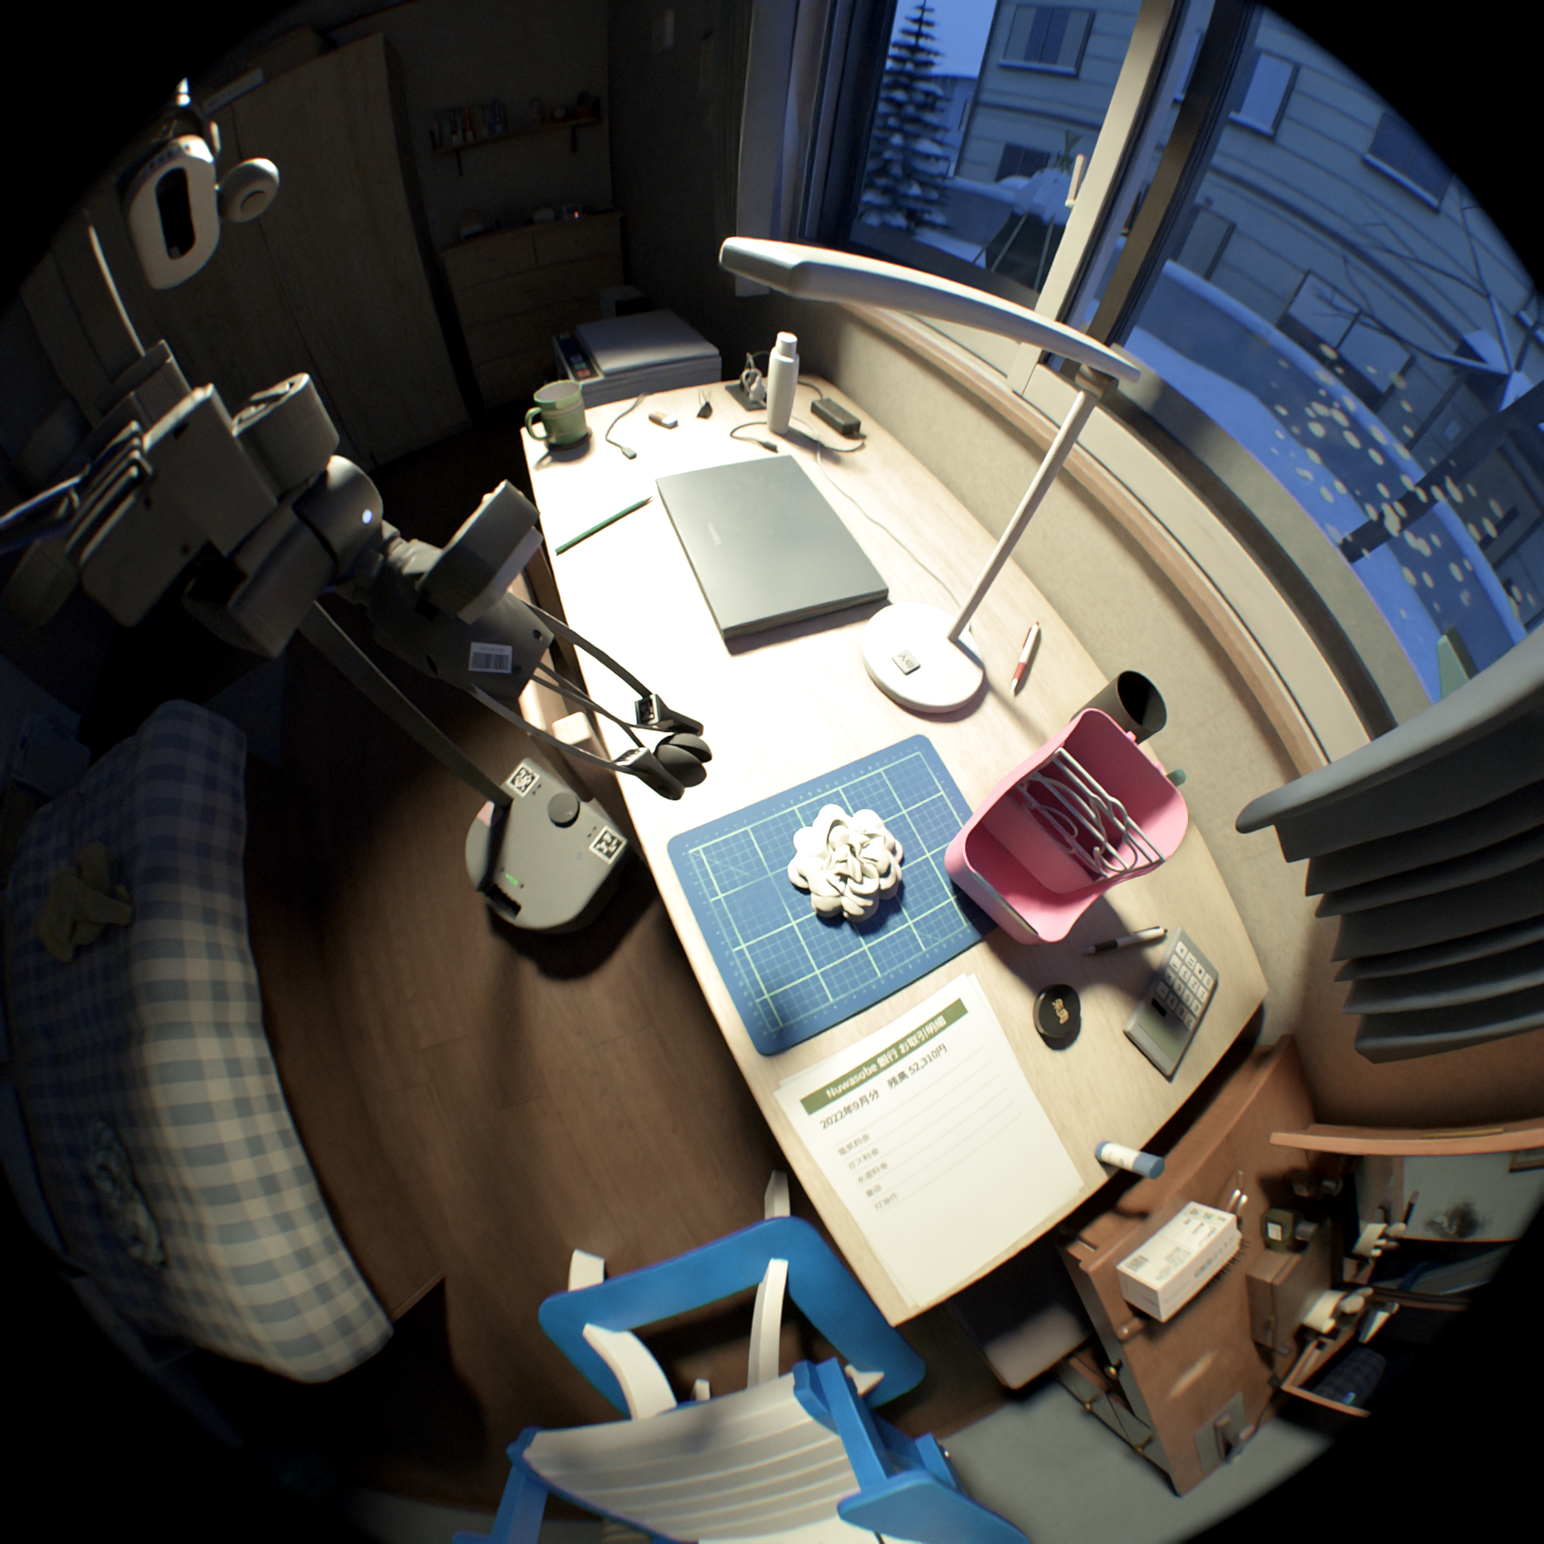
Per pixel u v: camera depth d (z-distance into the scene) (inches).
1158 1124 14.01
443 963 38.74
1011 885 18.19
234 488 3.92
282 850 35.80
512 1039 36.84
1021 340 6.66
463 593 6.75
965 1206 12.80
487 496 20.00
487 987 38.50
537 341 69.23
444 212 44.15
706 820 18.53
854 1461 5.94
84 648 38.28
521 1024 37.56
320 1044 29.71
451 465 69.32
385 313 45.31
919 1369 18.43
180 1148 9.77
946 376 24.61
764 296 36.48
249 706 46.60
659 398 31.42
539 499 25.53
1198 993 16.14
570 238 53.50
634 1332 24.81
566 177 49.03
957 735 21.07
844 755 20.17
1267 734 15.58
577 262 58.38
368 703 49.04
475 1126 32.60
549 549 23.79
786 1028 15.52
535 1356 21.31
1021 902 17.92
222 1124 13.56
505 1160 31.64
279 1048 24.40
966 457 26.74
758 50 10.74
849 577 23.10
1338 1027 12.31
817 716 20.81
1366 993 9.56
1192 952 17.02
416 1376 15.48
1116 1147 12.85
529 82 26.65
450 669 8.64
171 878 18.94
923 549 26.01
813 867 17.23
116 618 2.82
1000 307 5.90
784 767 19.72
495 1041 36.49
